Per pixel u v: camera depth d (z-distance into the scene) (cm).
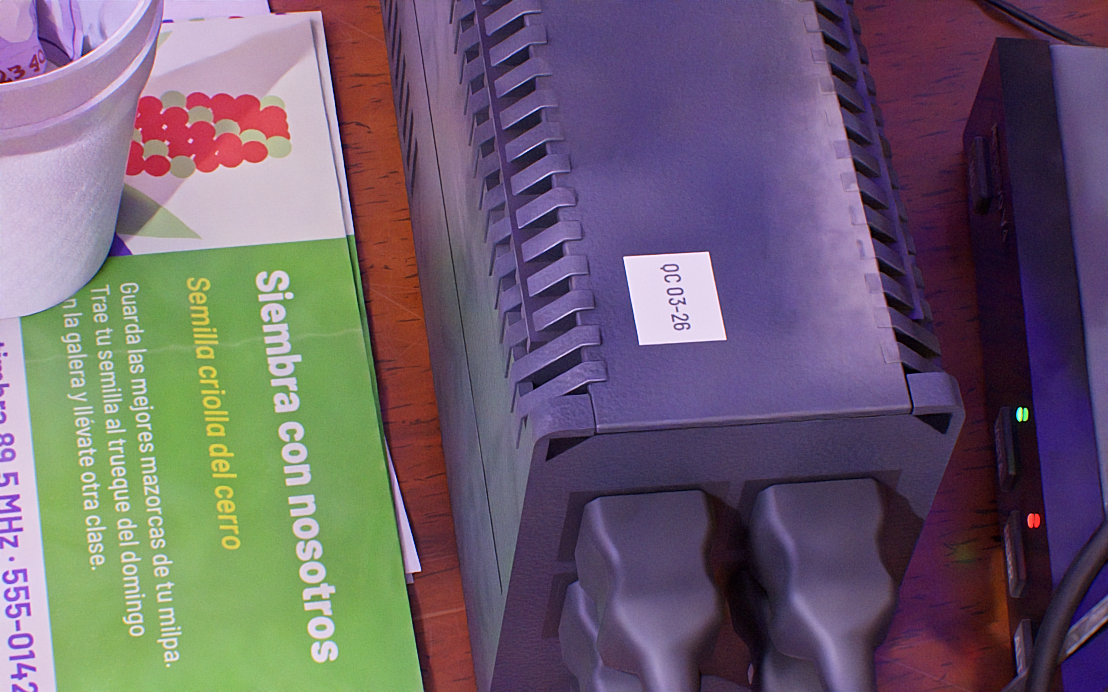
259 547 74.7
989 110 81.0
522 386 63.8
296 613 73.8
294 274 79.3
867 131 67.7
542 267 64.9
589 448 62.6
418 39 76.5
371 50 84.2
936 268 82.0
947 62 86.0
